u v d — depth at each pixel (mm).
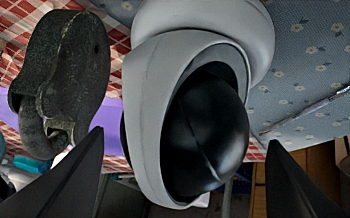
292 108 284
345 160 1354
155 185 132
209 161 134
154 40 145
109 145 444
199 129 131
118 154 474
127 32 231
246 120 149
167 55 132
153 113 125
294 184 91
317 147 1686
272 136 344
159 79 127
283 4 183
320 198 85
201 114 132
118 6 211
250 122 324
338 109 271
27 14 234
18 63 306
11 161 742
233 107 142
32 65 175
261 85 261
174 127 130
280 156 104
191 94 135
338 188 1819
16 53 290
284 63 231
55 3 218
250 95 278
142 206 2966
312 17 188
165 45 137
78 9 219
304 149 1623
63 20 184
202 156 132
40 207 74
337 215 79
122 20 223
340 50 207
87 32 204
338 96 247
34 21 240
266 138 351
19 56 293
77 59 195
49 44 176
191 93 136
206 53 140
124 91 135
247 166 2021
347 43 200
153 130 124
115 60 267
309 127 310
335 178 1810
